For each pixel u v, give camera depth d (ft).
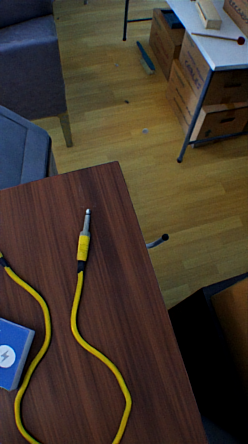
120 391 1.120
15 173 2.770
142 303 1.238
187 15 3.673
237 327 1.979
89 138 5.753
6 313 1.193
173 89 5.736
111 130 5.839
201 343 2.715
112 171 1.428
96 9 7.208
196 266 5.043
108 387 1.123
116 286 1.255
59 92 4.298
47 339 1.151
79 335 1.168
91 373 1.137
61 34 6.782
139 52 6.649
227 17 3.733
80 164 5.555
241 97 4.899
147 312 1.227
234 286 1.885
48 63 3.753
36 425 1.055
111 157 5.636
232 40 3.545
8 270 1.221
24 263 1.265
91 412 1.087
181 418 1.093
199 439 1.067
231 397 2.239
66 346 1.166
